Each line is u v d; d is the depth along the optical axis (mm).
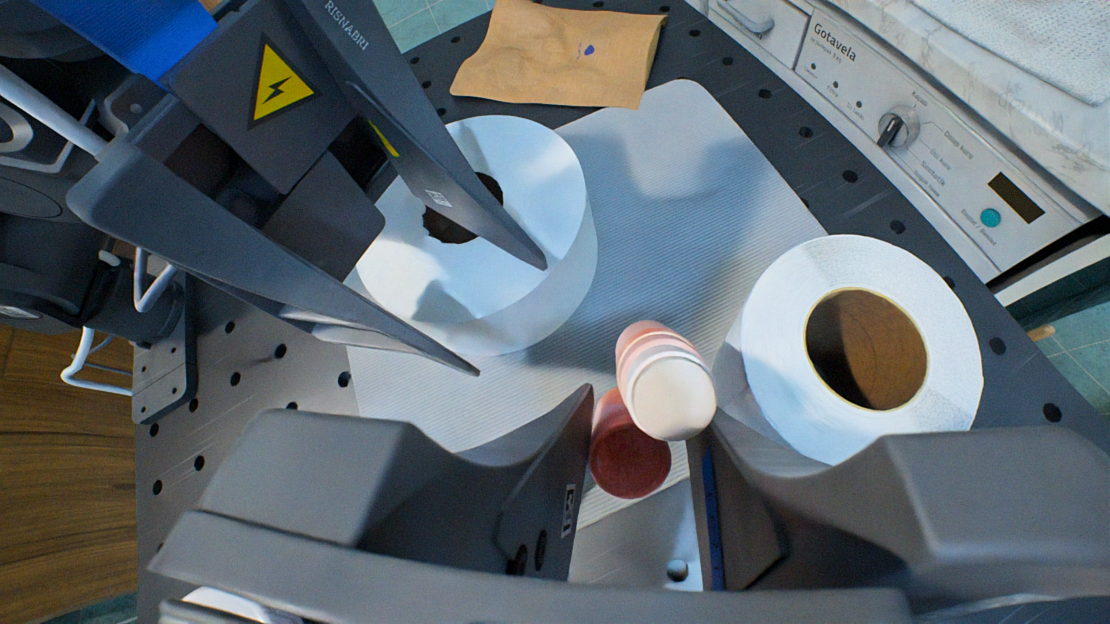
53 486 735
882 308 161
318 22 101
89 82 132
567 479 103
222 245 100
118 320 279
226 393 298
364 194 165
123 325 284
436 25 1019
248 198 124
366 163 177
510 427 253
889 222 270
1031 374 217
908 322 152
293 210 137
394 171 183
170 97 93
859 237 165
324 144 136
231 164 124
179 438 289
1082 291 756
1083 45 302
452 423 259
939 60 336
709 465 95
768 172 295
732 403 183
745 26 541
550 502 86
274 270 111
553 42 385
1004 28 322
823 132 306
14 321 231
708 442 98
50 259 222
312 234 149
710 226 285
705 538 102
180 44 89
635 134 325
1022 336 226
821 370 238
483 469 53
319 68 120
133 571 777
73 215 156
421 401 268
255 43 99
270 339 310
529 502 71
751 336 158
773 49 561
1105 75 285
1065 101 287
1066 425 203
